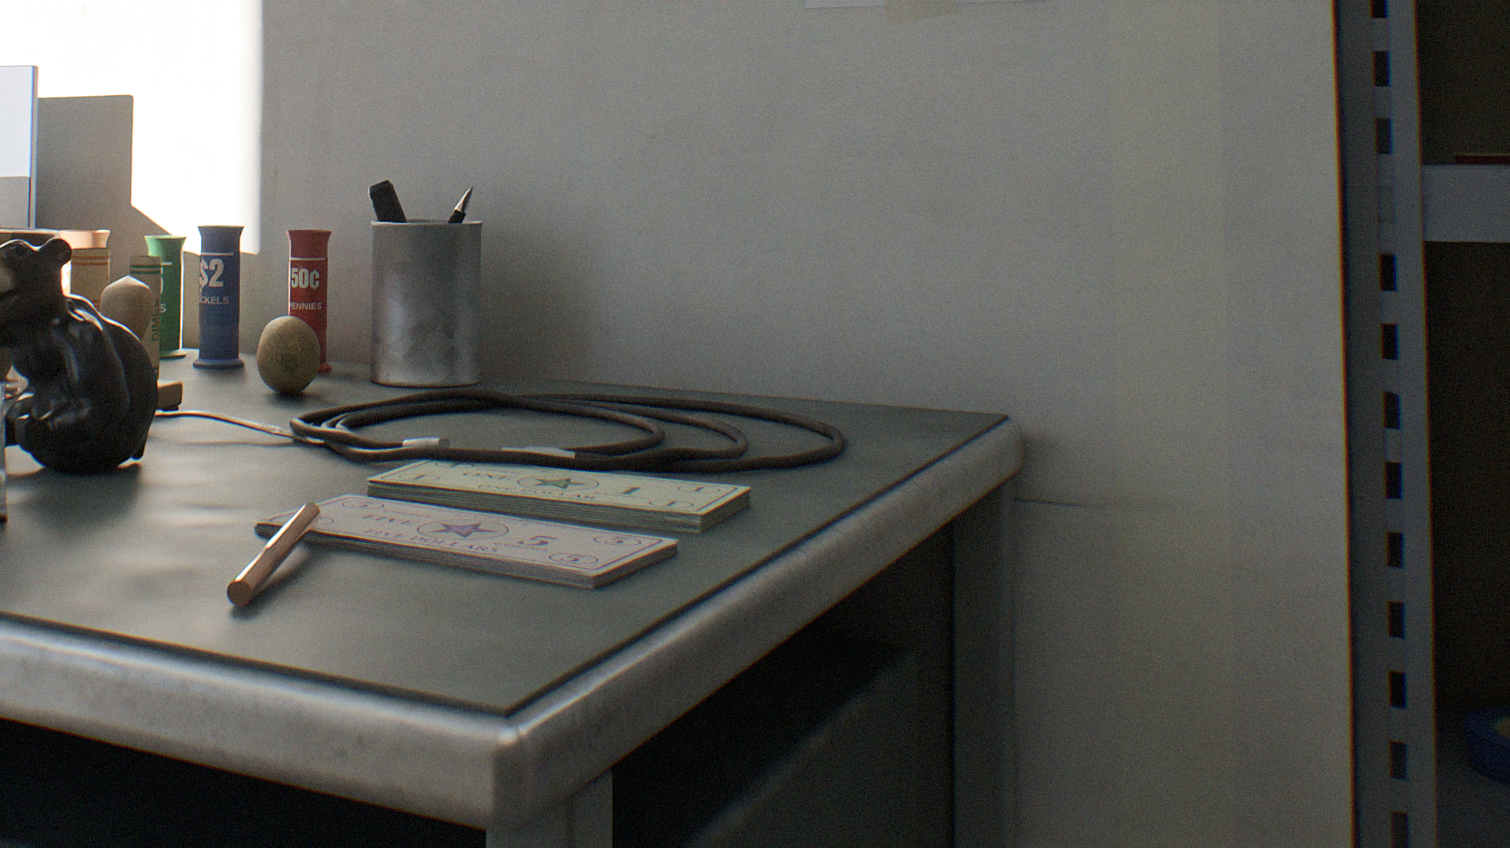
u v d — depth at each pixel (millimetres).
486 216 1226
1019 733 1019
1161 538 989
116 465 845
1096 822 994
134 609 583
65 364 813
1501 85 1296
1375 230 968
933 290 1065
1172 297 996
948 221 1064
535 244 1205
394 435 941
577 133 1195
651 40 1173
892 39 1090
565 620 573
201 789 744
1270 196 974
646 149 1168
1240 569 967
